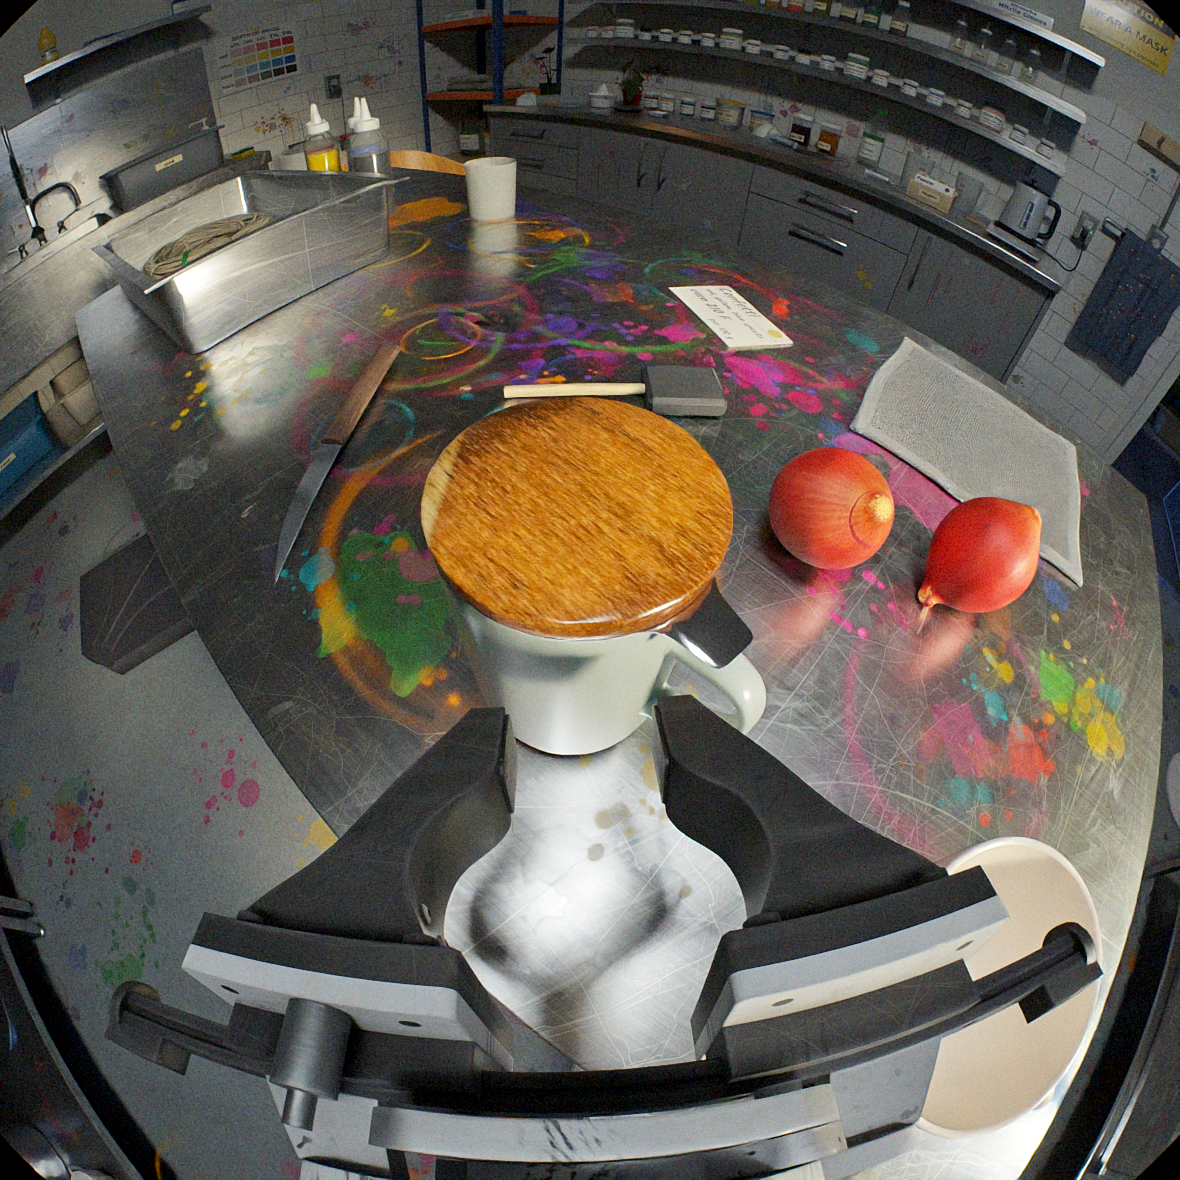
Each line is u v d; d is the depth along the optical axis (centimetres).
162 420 36.9
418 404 37.5
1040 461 39.6
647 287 50.8
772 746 24.3
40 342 104.6
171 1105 53.6
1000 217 119.1
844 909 5.7
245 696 24.0
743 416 38.5
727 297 50.4
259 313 45.9
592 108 163.1
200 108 128.0
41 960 63.2
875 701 25.8
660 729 11.3
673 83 169.8
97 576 123.4
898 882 6.7
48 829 83.8
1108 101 65.3
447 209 66.7
